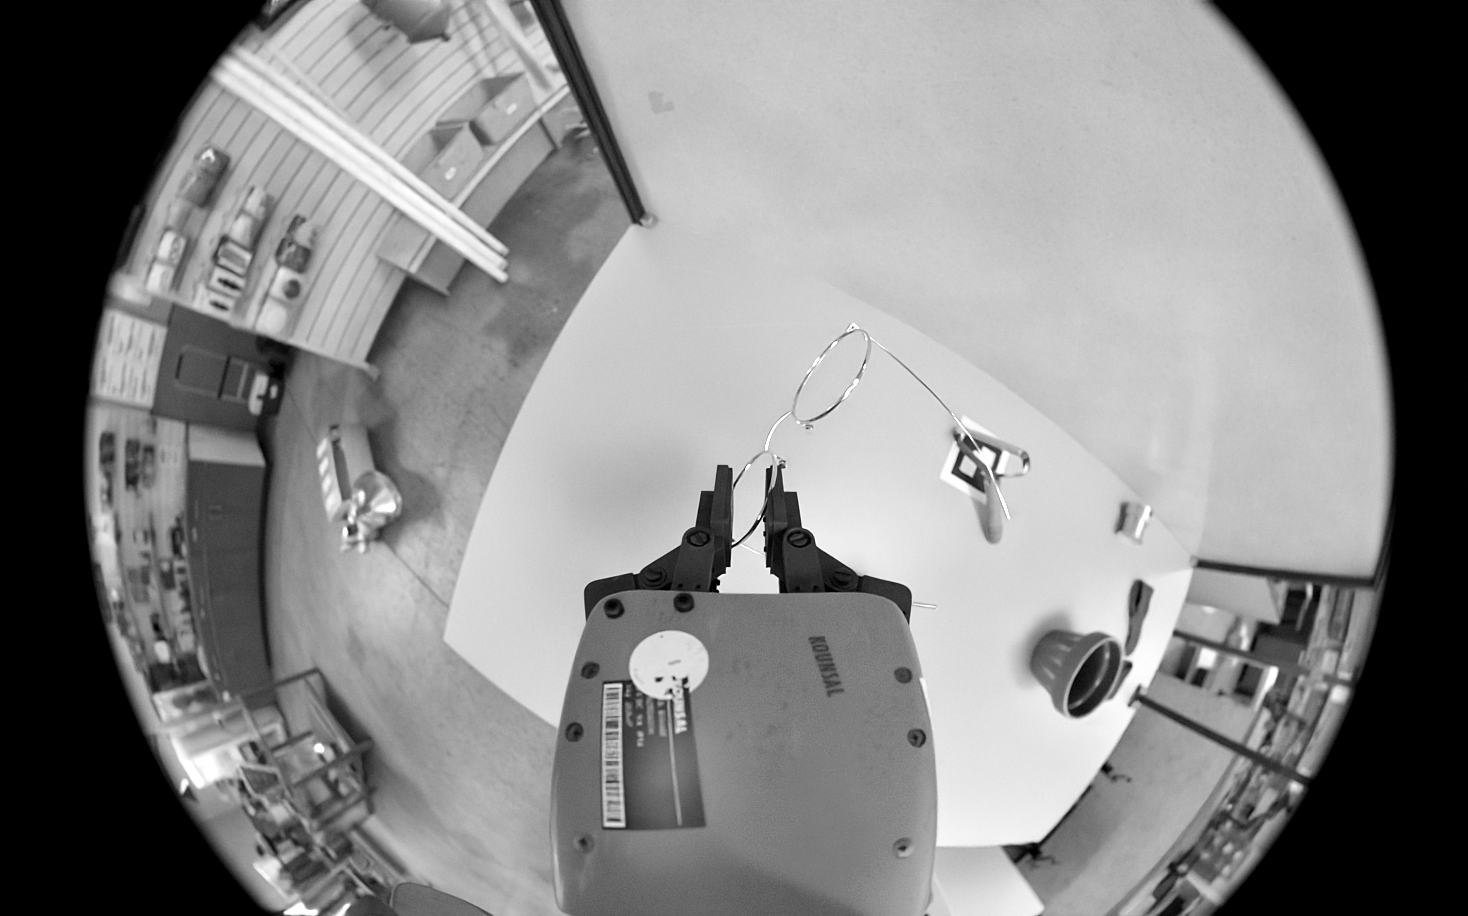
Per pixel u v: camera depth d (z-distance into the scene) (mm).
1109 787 768
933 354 480
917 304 426
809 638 91
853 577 124
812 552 129
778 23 144
